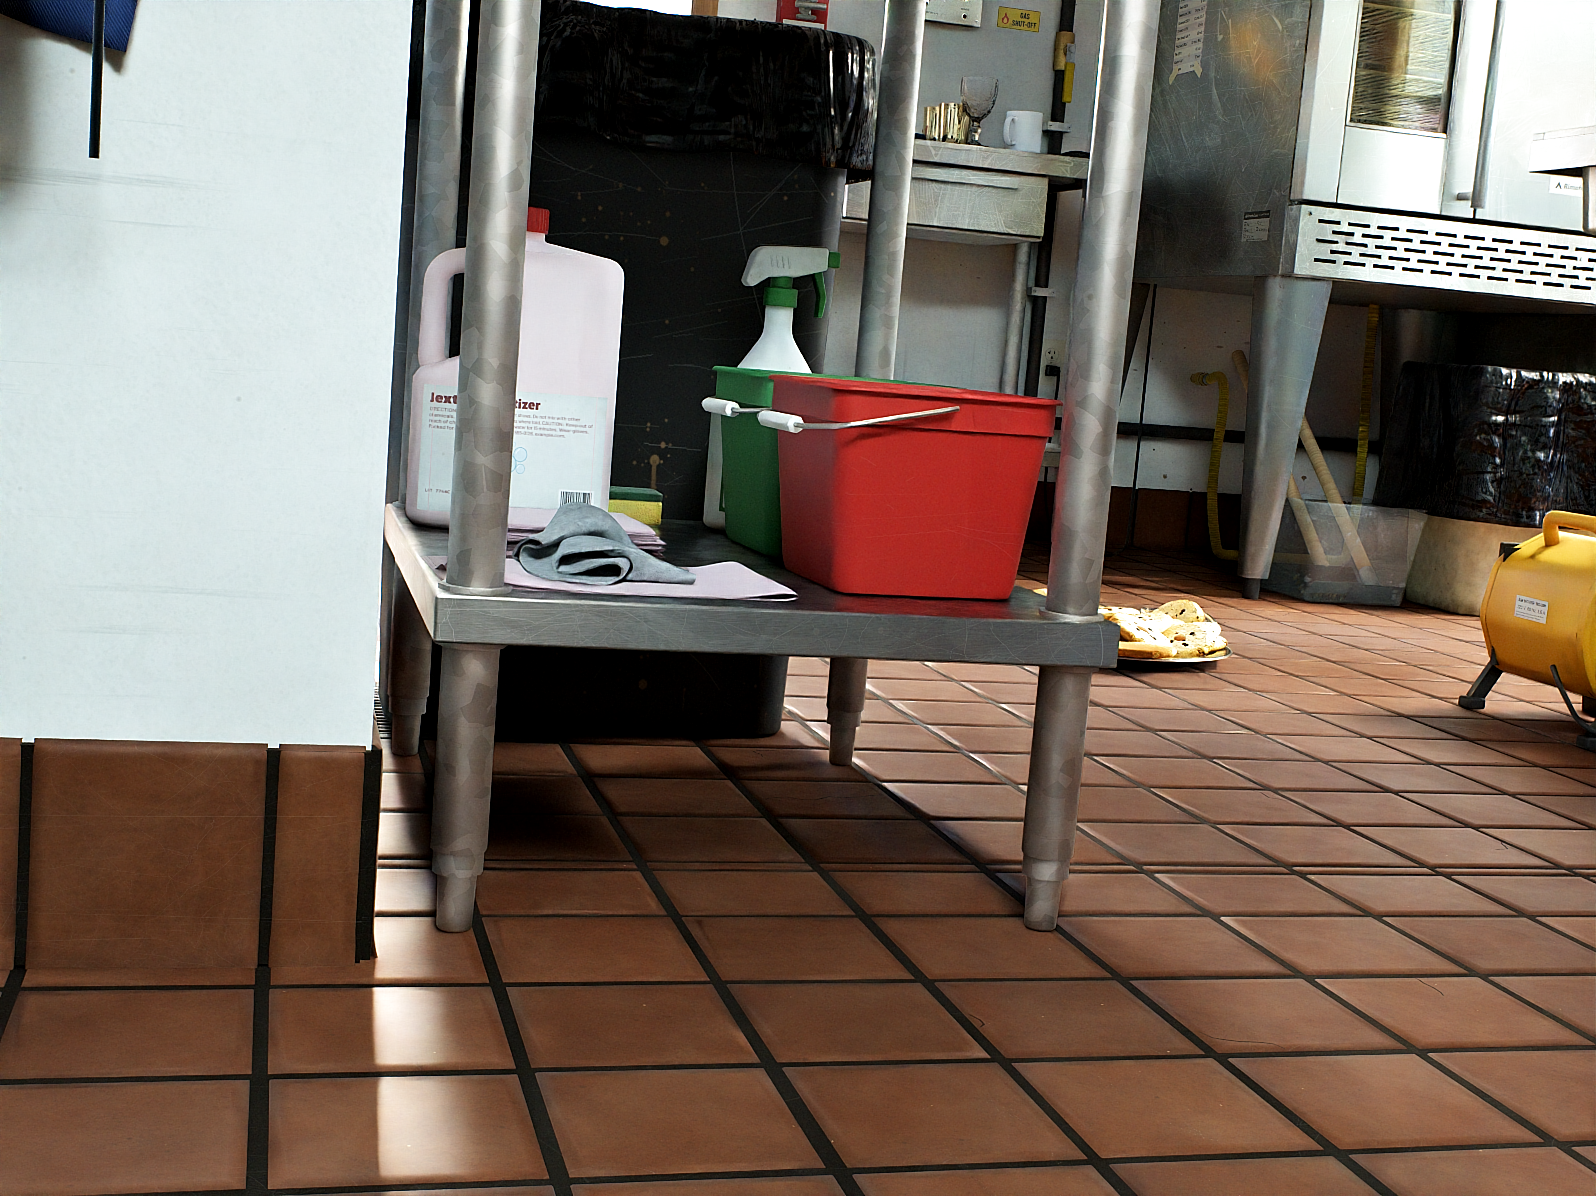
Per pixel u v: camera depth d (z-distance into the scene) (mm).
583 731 2120
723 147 1998
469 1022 1224
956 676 2710
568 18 1963
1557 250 3962
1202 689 2779
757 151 2013
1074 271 4837
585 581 1429
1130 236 1452
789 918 1503
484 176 1323
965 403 1503
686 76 2002
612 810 1797
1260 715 2598
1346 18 3766
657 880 1581
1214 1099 1199
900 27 1962
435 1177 1001
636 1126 1086
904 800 1933
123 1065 1111
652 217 2042
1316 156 3791
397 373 2029
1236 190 4056
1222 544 5046
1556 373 3917
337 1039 1177
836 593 1524
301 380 1259
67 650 1245
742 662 2153
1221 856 1812
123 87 1206
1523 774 2338
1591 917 1705
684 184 2045
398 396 2030
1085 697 1498
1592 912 1722
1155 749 2301
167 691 1265
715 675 2147
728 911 1508
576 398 1749
